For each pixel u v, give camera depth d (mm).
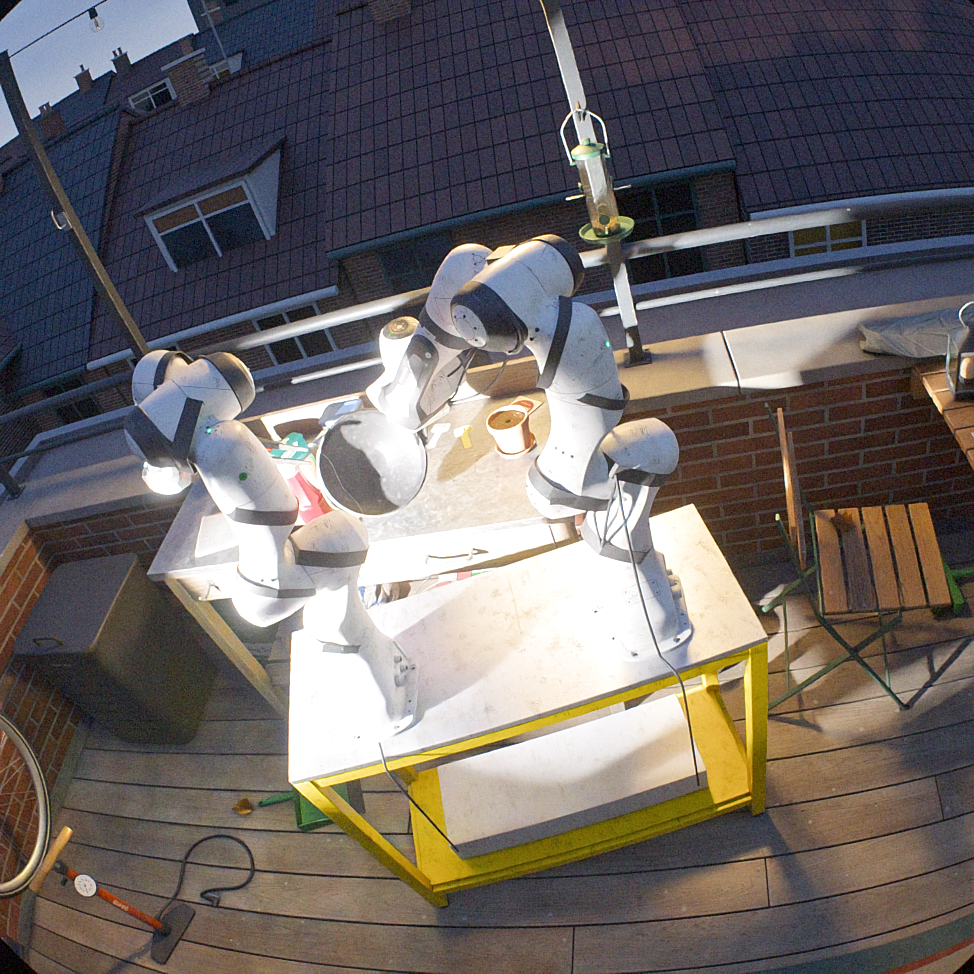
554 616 1433
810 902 1546
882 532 1784
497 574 1562
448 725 1309
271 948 1820
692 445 2099
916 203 1686
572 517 1580
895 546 1738
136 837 2224
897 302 3312
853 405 1955
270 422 2105
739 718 2018
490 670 1378
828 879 1576
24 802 2212
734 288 1931
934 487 2126
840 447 2057
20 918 1910
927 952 1284
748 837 1742
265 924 1887
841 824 1677
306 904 1918
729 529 2311
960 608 1984
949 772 1659
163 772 2426
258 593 1151
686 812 1710
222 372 1068
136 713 2359
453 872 1756
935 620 2026
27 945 1848
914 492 2146
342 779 1322
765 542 2339
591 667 1319
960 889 1387
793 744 1901
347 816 1415
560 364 1016
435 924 1791
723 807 1701
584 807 1701
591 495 1159
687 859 1749
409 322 1382
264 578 1145
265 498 1080
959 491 2127
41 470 4687
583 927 1685
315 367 4306
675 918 1640
